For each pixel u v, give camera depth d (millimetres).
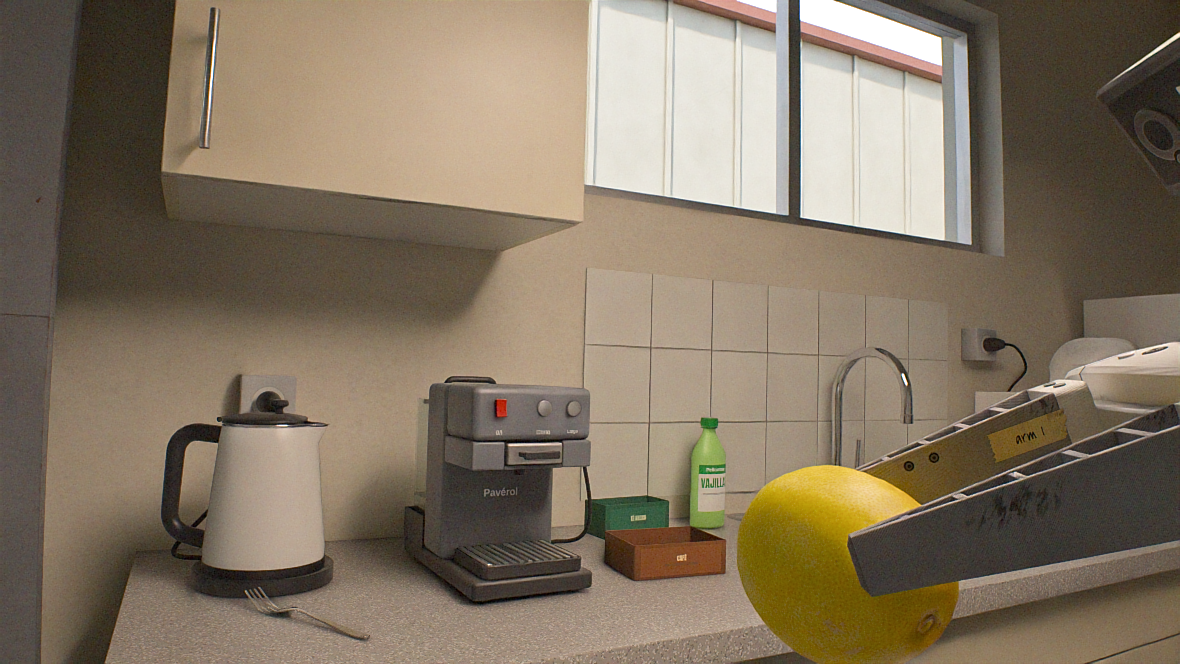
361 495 1309
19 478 921
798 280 1766
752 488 1673
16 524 917
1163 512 178
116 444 1145
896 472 270
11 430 919
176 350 1189
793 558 218
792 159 1872
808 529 219
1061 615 1240
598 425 1510
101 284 1145
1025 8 2220
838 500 222
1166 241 2534
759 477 1683
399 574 1086
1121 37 2465
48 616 1093
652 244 1592
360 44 1008
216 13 888
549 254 1486
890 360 1571
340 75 995
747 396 1677
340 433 1297
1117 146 2416
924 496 268
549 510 1131
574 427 1037
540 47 1126
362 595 977
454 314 1396
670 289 1598
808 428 1752
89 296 1137
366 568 1111
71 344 1123
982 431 266
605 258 1541
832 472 237
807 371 1757
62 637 1100
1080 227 2295
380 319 1336
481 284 1422
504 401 983
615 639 844
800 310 1755
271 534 964
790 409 1730
